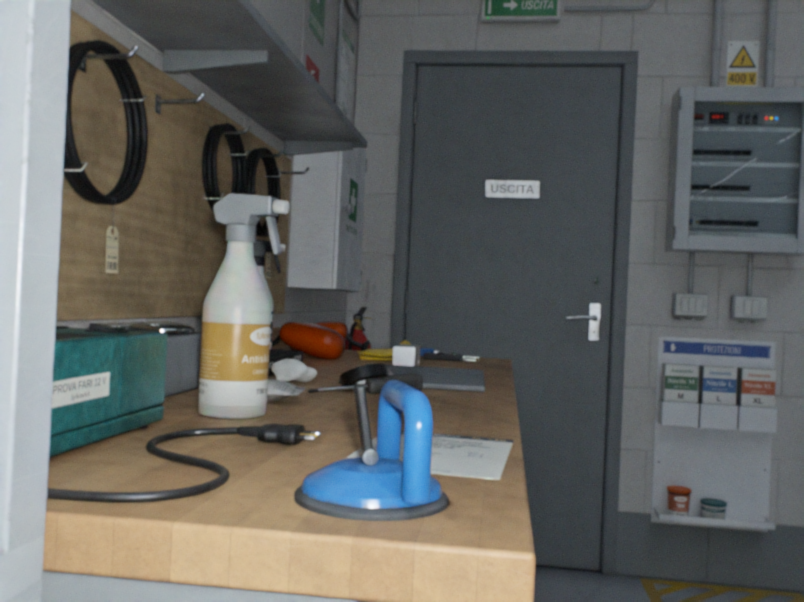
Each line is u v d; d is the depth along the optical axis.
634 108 3.142
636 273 3.148
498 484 0.667
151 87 1.421
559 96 3.198
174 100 1.440
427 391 1.339
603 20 3.177
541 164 3.204
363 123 3.302
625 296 3.138
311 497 0.565
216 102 1.774
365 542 0.498
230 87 1.705
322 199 2.398
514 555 0.485
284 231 2.300
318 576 0.501
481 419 1.041
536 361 3.196
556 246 3.191
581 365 3.172
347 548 0.499
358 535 0.505
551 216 3.196
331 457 0.747
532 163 3.208
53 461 0.679
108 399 0.755
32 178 0.347
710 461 3.098
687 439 3.110
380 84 3.294
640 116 3.153
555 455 3.181
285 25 2.274
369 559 0.497
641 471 3.135
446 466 0.728
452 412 1.095
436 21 3.267
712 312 3.107
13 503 0.345
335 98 2.901
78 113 1.187
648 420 3.134
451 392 1.341
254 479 0.645
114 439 0.789
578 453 3.170
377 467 0.581
